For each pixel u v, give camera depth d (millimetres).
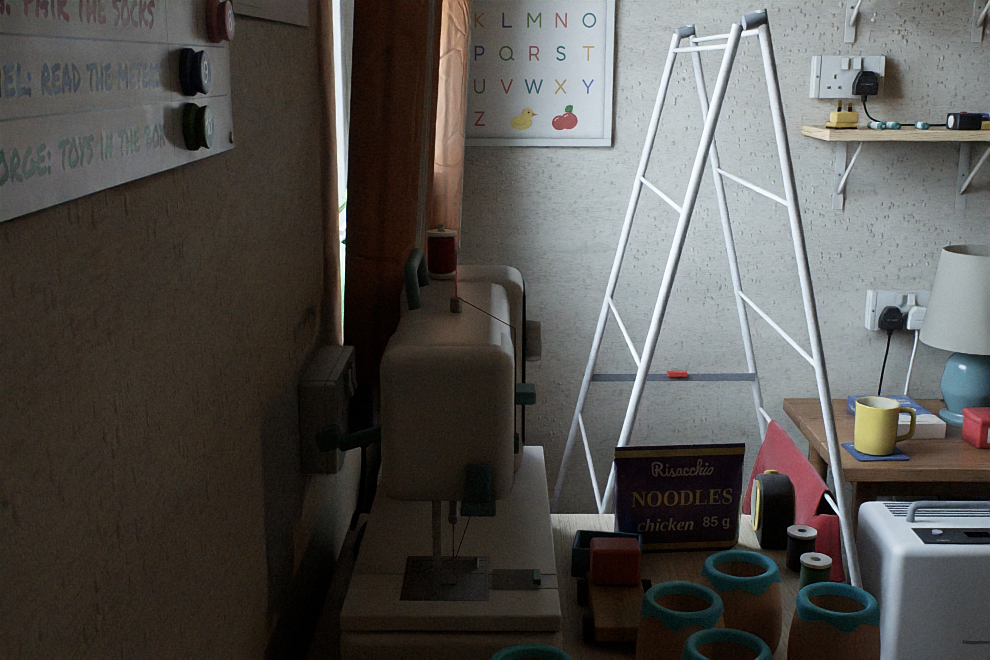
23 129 410
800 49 2365
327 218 1182
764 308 2495
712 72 2377
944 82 2380
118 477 536
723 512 1145
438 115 2182
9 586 417
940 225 2451
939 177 2426
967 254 2367
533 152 2417
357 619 843
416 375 814
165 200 610
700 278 2480
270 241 889
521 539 976
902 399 2406
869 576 1950
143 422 574
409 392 817
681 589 900
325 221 1168
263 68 861
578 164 2423
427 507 1046
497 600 865
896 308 2438
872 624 854
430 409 820
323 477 1160
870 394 2541
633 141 2411
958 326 2243
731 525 1150
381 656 848
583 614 1023
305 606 1055
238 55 779
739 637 820
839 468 1713
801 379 2533
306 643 1061
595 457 2578
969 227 2451
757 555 950
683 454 1144
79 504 487
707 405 2548
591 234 2458
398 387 816
